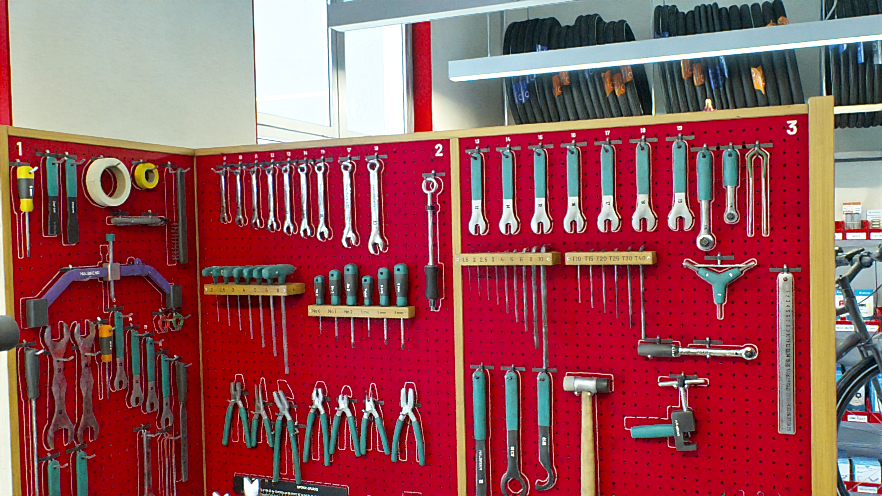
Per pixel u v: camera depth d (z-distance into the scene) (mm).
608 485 1814
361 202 2030
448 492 1966
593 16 4263
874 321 4085
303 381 2115
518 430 1891
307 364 2109
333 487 2086
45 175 1777
